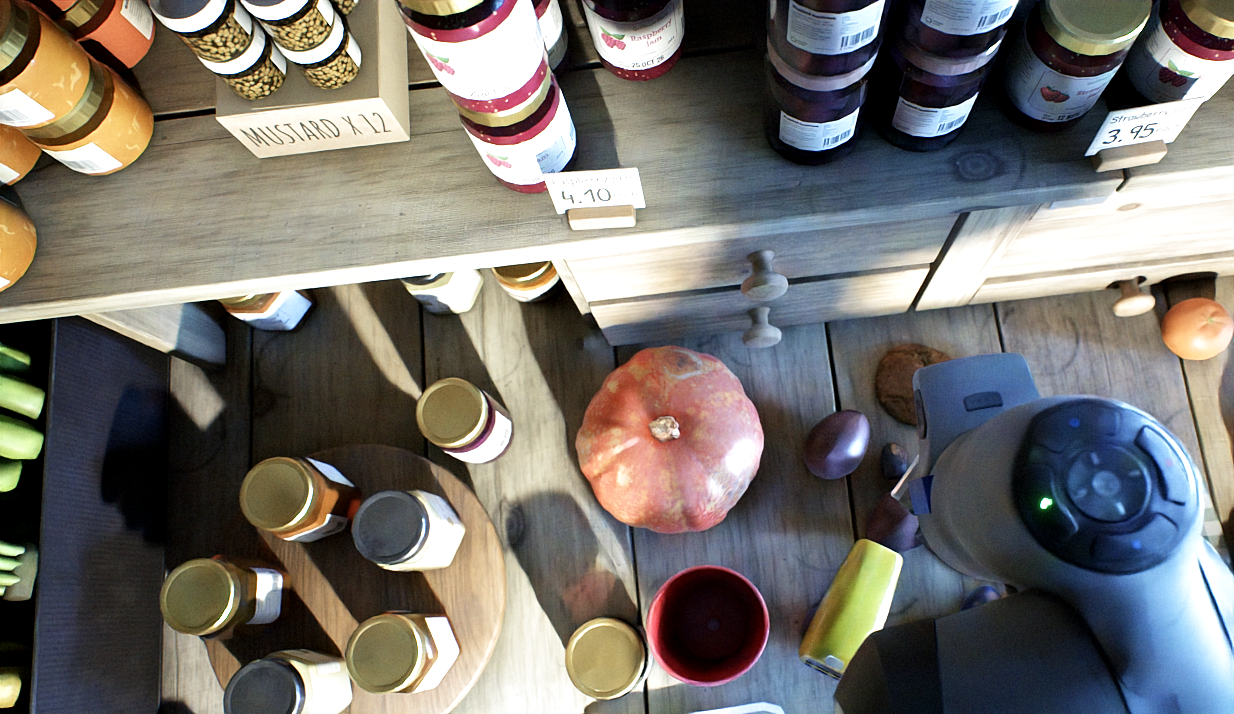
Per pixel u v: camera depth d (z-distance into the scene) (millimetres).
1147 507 328
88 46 639
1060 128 624
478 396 805
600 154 646
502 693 851
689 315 846
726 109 650
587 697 847
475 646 820
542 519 886
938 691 361
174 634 876
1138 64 603
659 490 790
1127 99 631
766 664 847
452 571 835
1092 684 353
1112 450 336
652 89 656
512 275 872
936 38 509
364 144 652
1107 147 613
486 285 942
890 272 794
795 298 831
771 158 640
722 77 656
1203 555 370
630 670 786
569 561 876
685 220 632
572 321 929
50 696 726
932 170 633
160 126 666
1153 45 582
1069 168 629
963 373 496
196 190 653
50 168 662
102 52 648
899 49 544
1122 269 852
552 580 872
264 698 722
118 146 636
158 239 646
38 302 639
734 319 872
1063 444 339
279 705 721
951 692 361
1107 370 895
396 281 947
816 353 911
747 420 816
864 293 837
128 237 647
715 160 641
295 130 626
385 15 630
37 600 727
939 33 504
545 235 634
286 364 932
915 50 532
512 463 899
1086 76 562
